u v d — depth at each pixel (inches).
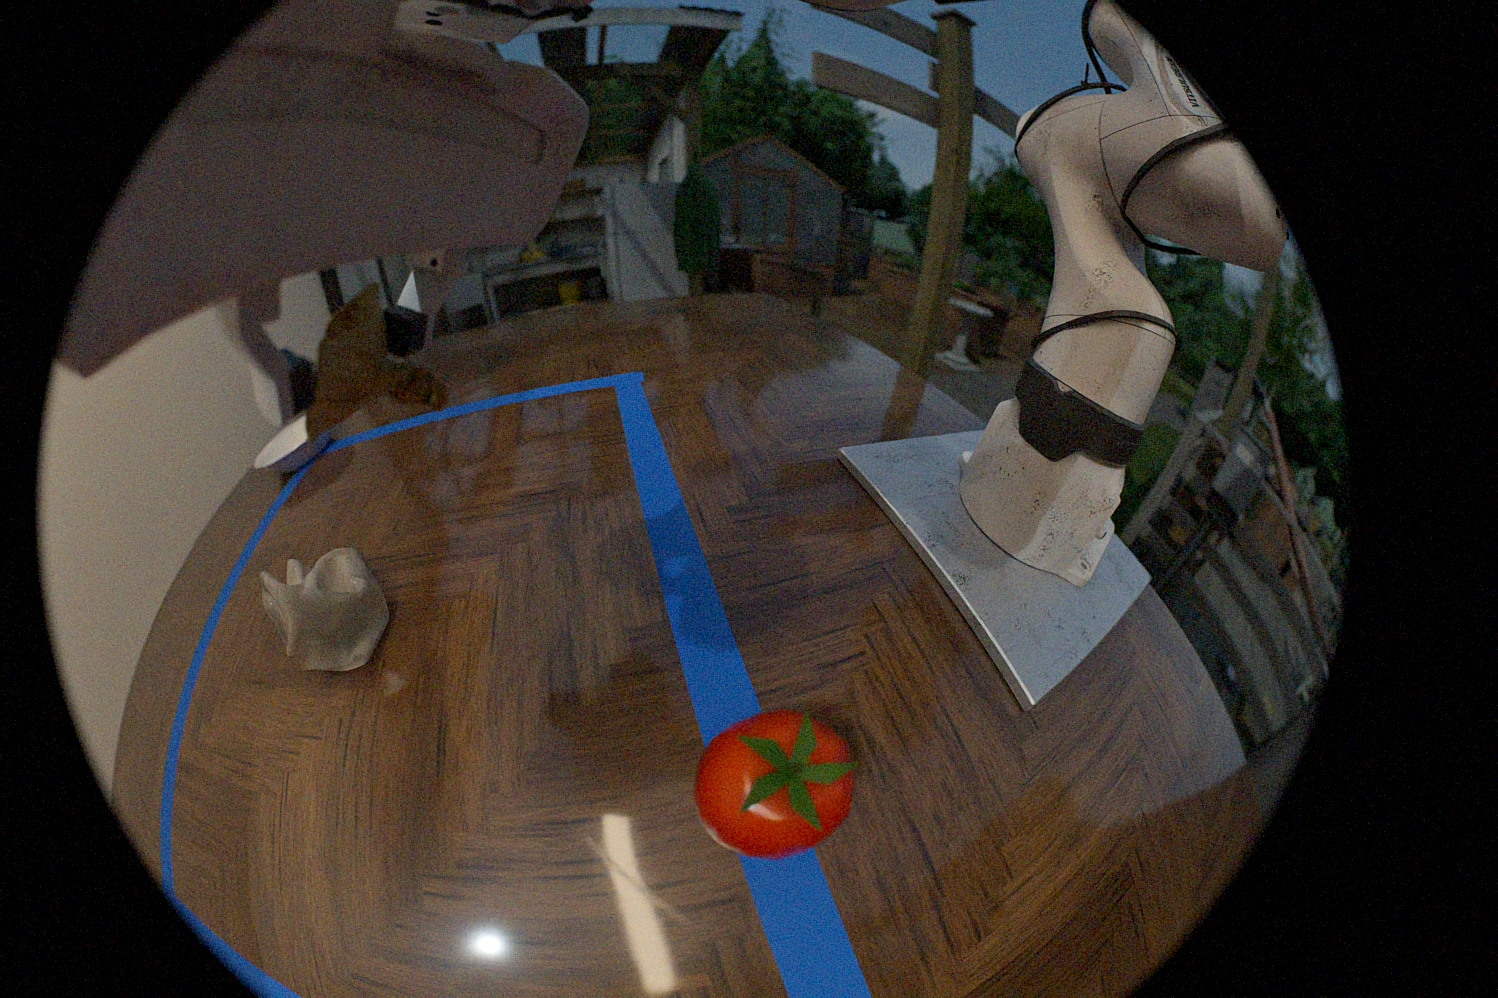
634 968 3.32
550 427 16.54
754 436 15.53
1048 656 6.89
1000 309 129.11
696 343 24.97
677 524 11.72
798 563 10.48
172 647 5.29
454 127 2.39
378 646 8.07
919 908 3.70
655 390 19.08
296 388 2.66
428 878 4.01
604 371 21.42
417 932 2.93
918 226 1370.54
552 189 5.00
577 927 3.89
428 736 6.49
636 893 4.55
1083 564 8.70
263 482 14.77
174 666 4.77
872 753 6.44
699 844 5.33
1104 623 7.15
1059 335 6.66
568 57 46.23
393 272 118.21
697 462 14.18
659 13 32.08
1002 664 7.22
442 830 4.93
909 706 7.12
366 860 3.81
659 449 14.87
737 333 26.87
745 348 24.12
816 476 13.47
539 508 12.38
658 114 89.40
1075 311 5.85
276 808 3.66
